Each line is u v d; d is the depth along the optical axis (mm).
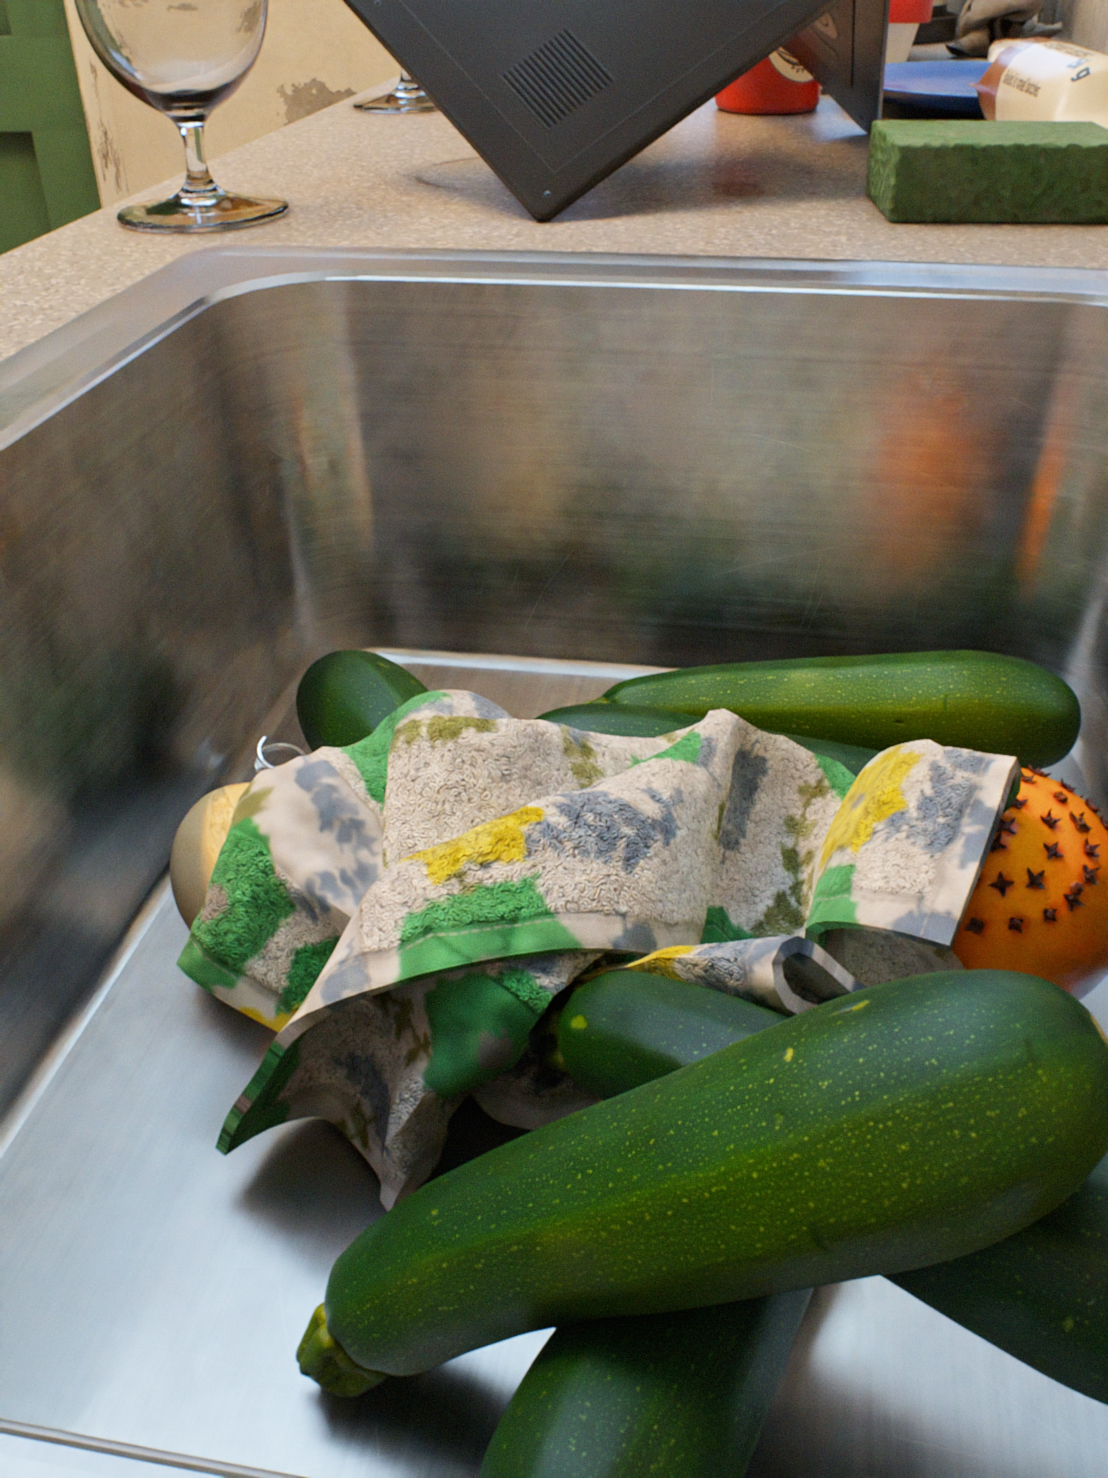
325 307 535
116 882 444
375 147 798
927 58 1175
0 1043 380
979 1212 220
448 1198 282
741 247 561
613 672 592
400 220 618
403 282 527
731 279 507
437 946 330
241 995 378
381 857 388
